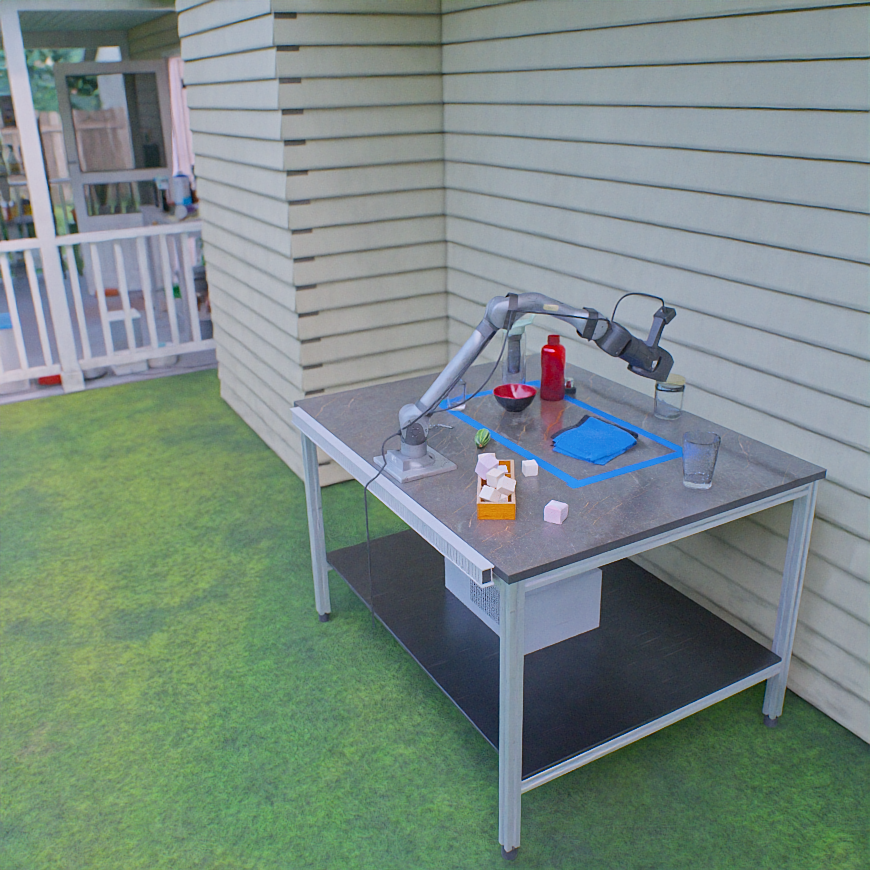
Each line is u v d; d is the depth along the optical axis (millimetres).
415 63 3517
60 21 7220
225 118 3975
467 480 2119
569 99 2897
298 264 3562
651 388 2836
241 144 3840
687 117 2465
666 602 2579
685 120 2472
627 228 2788
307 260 3575
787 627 2278
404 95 3538
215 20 3804
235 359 4696
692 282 2581
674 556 2906
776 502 2077
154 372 5599
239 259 4243
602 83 2746
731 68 2293
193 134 4552
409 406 2184
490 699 2195
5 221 8238
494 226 3487
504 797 1970
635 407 2557
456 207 3705
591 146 2863
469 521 1921
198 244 6667
